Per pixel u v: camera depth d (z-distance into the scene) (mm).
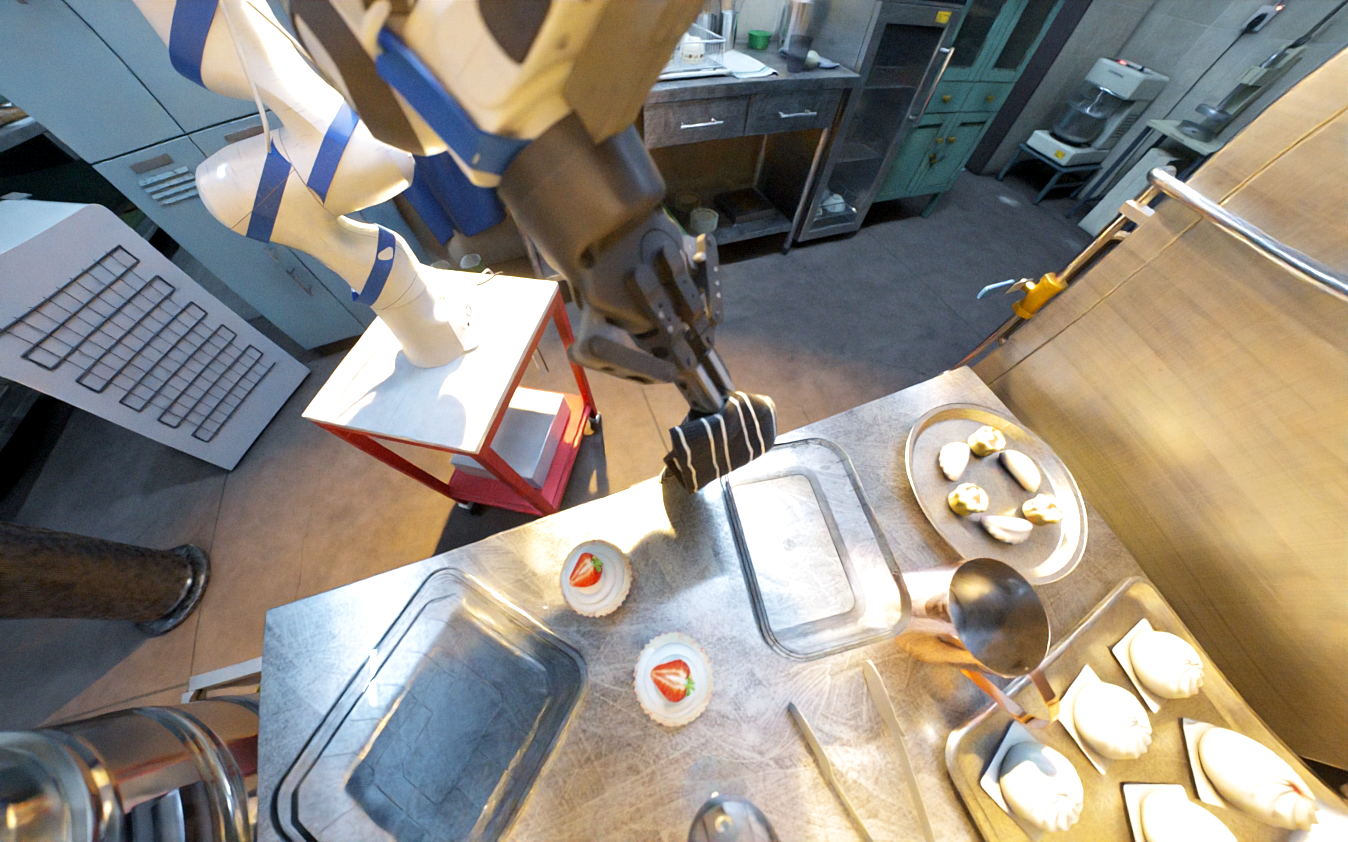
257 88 298
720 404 226
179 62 261
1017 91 2172
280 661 292
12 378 668
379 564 1105
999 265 1999
